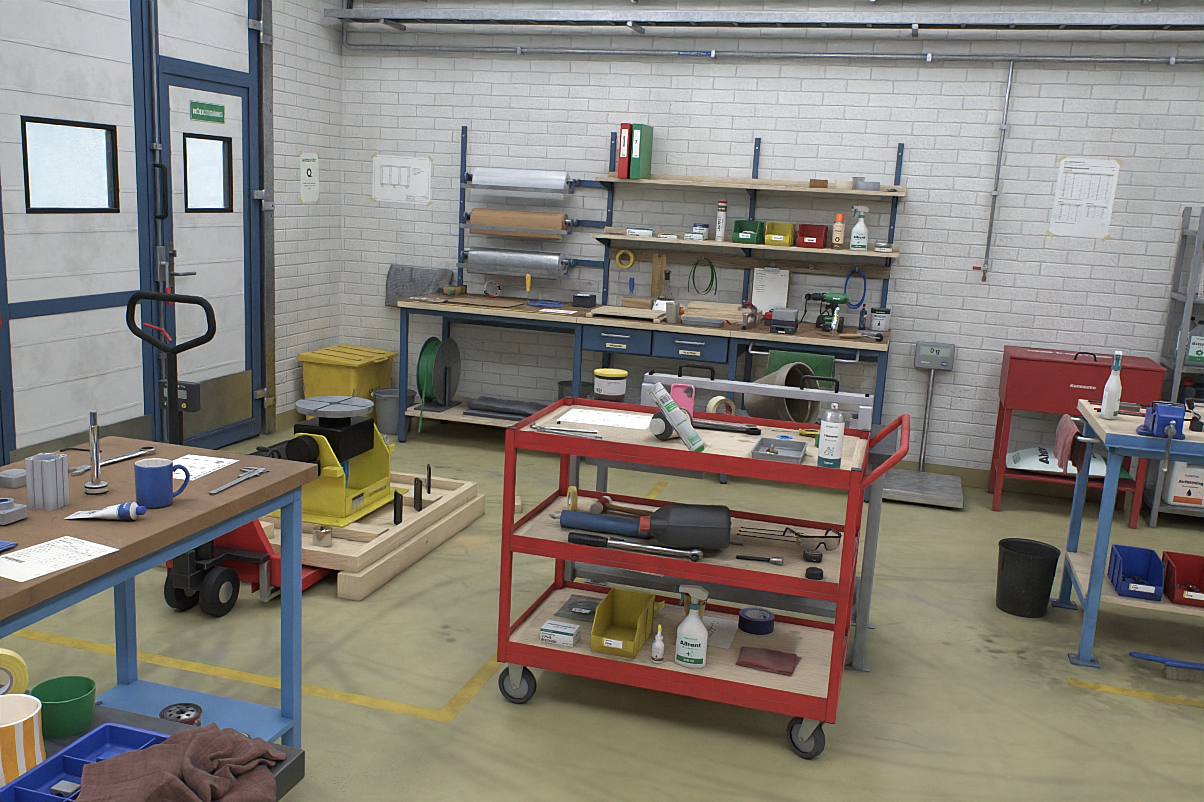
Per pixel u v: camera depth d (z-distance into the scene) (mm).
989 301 6211
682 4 6412
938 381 6372
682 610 3736
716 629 3587
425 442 6753
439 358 6690
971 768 3182
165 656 3618
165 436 5769
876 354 5788
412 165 7092
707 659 3353
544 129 6792
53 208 4895
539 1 6657
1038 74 5932
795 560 3259
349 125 7172
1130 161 5878
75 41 4922
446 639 3869
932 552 5148
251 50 6167
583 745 3186
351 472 5042
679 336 6069
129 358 5480
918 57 6030
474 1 6776
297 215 6798
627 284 6814
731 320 6253
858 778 3090
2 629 1894
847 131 6270
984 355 6271
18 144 4677
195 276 5911
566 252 6893
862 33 6153
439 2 6843
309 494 4646
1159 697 3727
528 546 3268
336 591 4259
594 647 3347
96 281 5203
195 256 5892
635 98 6592
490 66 6820
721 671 3274
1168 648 4158
